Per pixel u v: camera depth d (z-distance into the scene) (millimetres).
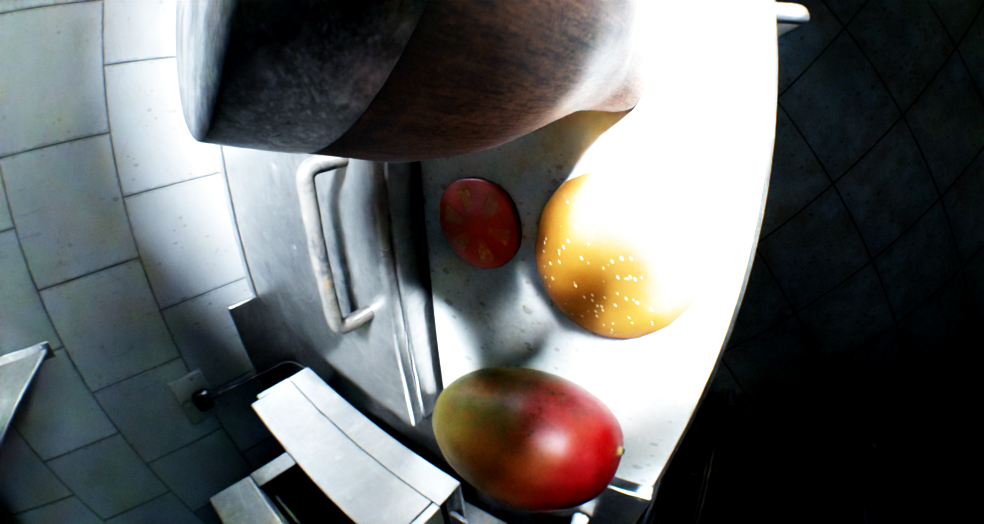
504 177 231
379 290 271
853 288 612
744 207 146
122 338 355
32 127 247
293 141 61
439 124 70
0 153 201
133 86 382
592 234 166
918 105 437
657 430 190
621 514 219
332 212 289
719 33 139
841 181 632
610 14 73
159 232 430
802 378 714
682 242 146
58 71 275
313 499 391
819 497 393
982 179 275
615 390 208
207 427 455
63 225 292
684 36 150
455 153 93
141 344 382
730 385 886
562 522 270
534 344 243
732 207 150
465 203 245
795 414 717
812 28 621
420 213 293
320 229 240
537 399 180
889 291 523
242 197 455
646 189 158
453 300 285
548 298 228
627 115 177
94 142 336
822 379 663
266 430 565
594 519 240
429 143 77
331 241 302
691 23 147
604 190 168
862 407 535
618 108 167
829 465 448
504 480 153
